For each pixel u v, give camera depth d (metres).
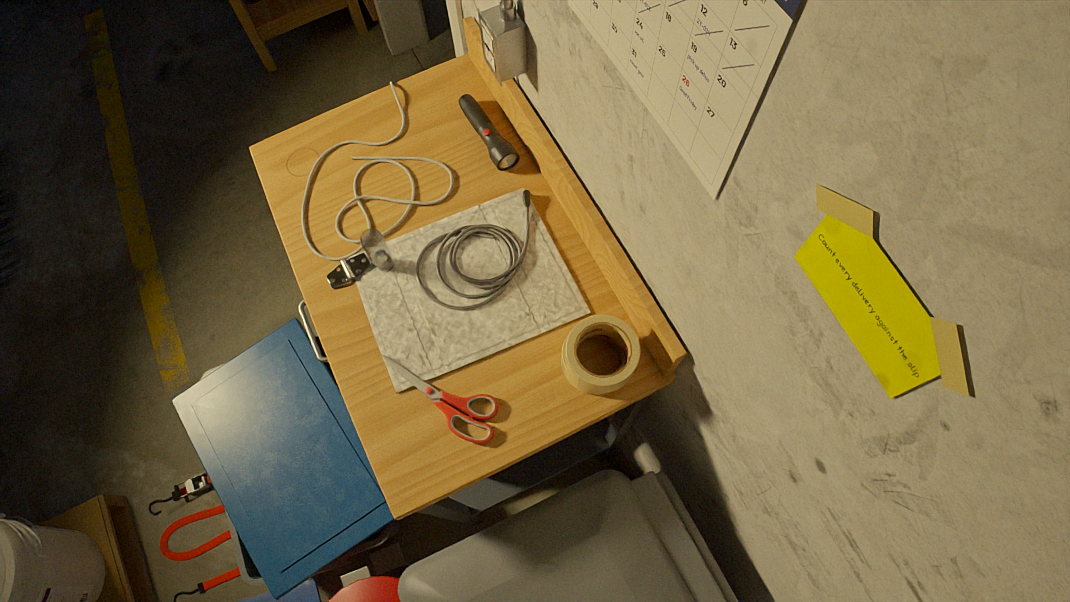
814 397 0.603
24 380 2.012
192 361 2.025
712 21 0.477
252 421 1.610
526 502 1.839
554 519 1.011
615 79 0.704
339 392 1.639
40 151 2.380
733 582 1.229
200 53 2.534
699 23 0.495
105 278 2.150
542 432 0.943
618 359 0.982
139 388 1.994
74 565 1.535
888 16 0.325
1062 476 0.341
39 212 2.268
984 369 0.372
